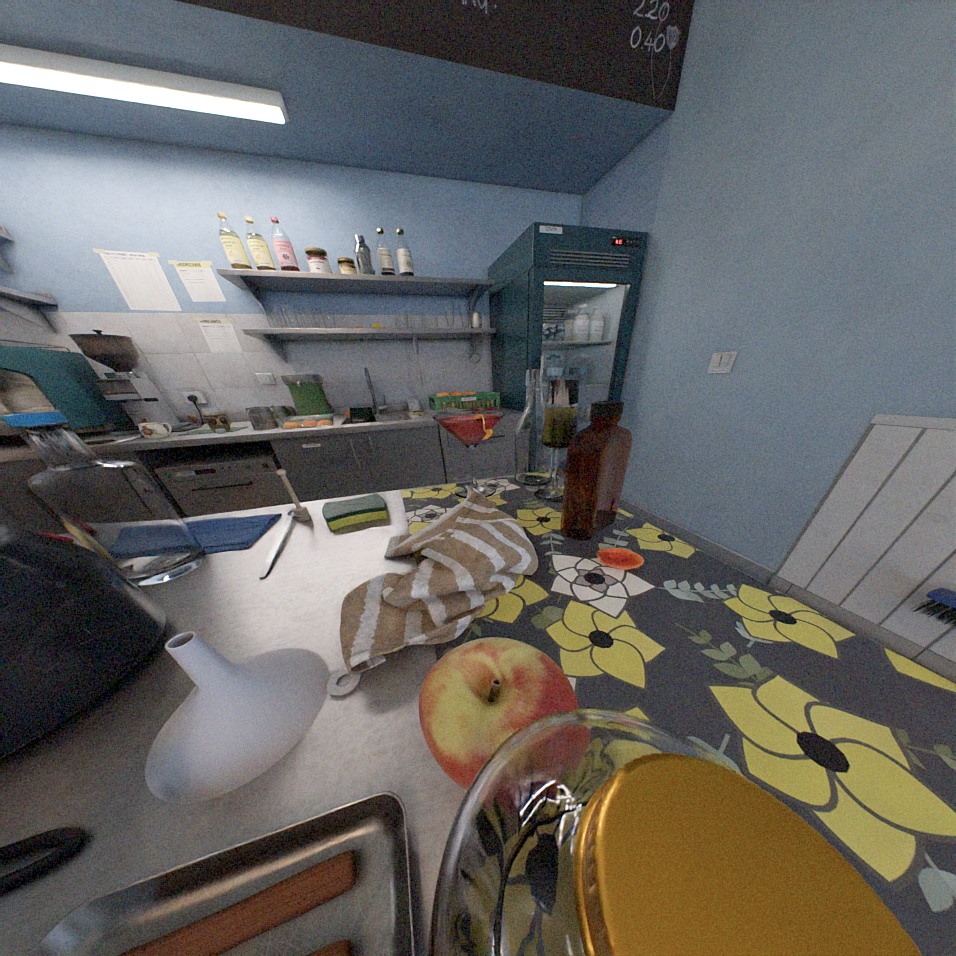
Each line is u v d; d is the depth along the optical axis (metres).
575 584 0.293
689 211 1.255
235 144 1.295
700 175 1.189
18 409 1.298
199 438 1.279
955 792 0.142
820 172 0.898
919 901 0.114
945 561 0.839
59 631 0.182
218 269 1.325
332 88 1.068
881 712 0.175
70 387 1.390
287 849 0.132
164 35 0.887
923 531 0.863
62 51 0.916
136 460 1.274
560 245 1.350
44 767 0.168
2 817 0.148
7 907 0.122
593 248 1.393
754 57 0.975
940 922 0.109
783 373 1.084
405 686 0.203
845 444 0.976
